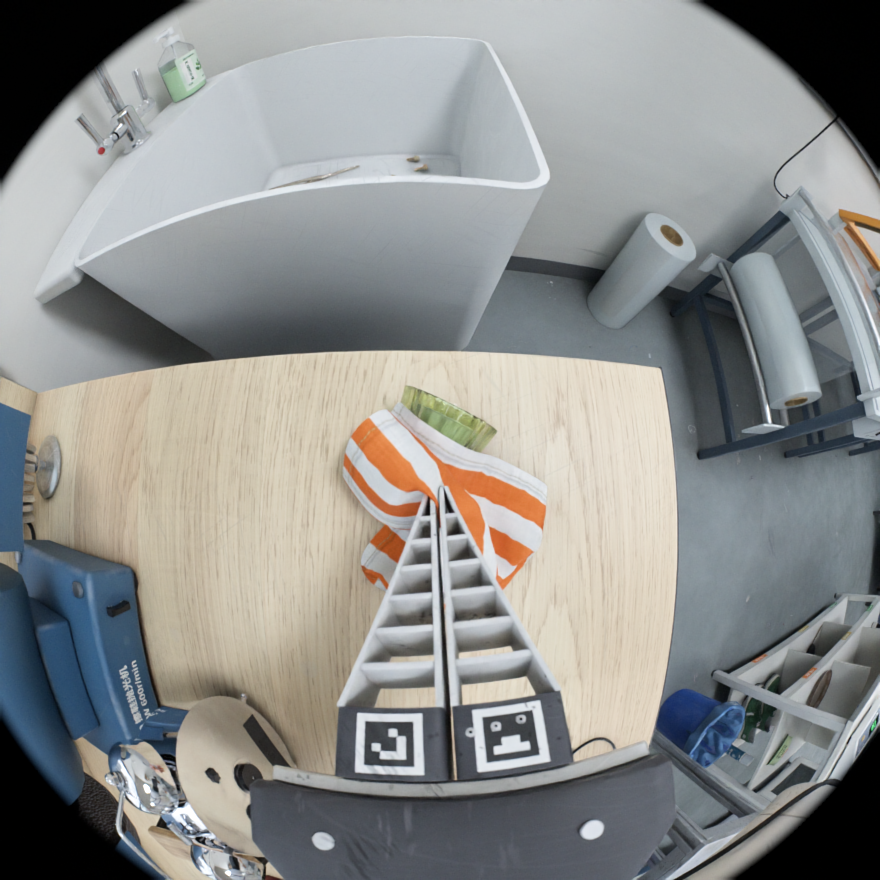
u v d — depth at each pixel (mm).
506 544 205
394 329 441
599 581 213
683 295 1165
